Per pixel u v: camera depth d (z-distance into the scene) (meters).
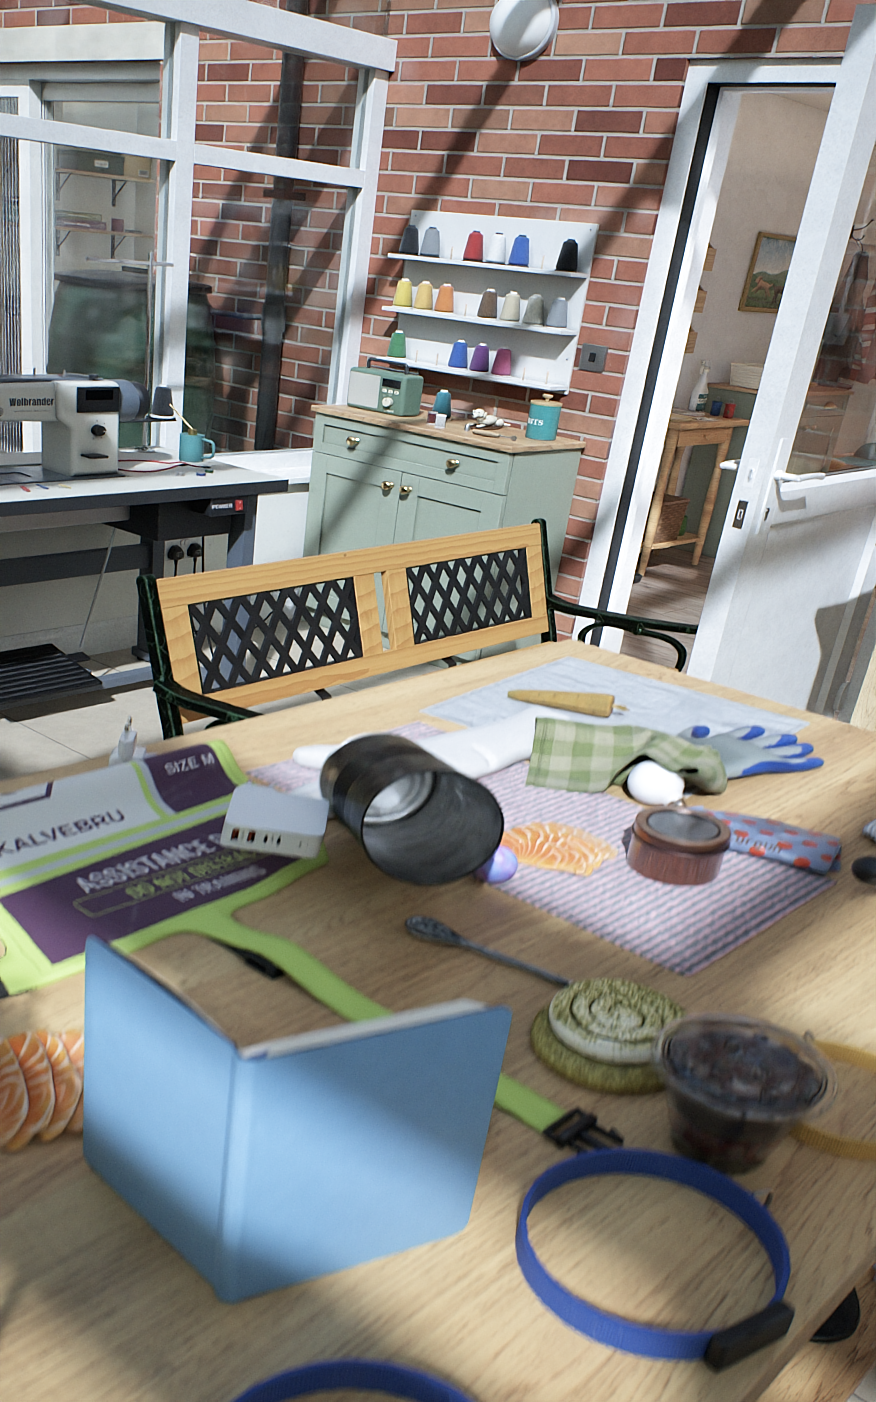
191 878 0.982
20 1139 0.683
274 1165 0.565
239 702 2.459
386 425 3.827
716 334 5.687
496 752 1.239
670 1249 0.660
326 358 4.403
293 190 4.249
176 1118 0.592
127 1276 0.609
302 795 1.025
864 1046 0.856
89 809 1.052
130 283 4.217
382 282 4.150
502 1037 0.595
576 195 3.610
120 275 4.287
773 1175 0.723
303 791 1.125
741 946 0.969
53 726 3.256
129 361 4.314
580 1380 0.577
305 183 4.246
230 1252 0.583
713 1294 0.634
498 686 1.498
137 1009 0.593
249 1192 0.566
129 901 0.940
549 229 3.685
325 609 2.606
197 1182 0.592
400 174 3.985
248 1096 0.538
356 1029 0.559
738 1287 0.640
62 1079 0.717
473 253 3.801
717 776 1.201
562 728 1.279
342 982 0.860
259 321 4.563
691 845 1.030
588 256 3.628
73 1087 0.711
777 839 1.123
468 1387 0.568
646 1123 0.756
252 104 4.300
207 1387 0.555
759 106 5.207
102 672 3.678
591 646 1.696
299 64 4.051
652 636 3.010
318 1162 0.578
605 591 3.979
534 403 3.698
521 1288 0.626
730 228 5.420
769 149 5.387
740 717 1.475
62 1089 0.712
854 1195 0.714
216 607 2.397
